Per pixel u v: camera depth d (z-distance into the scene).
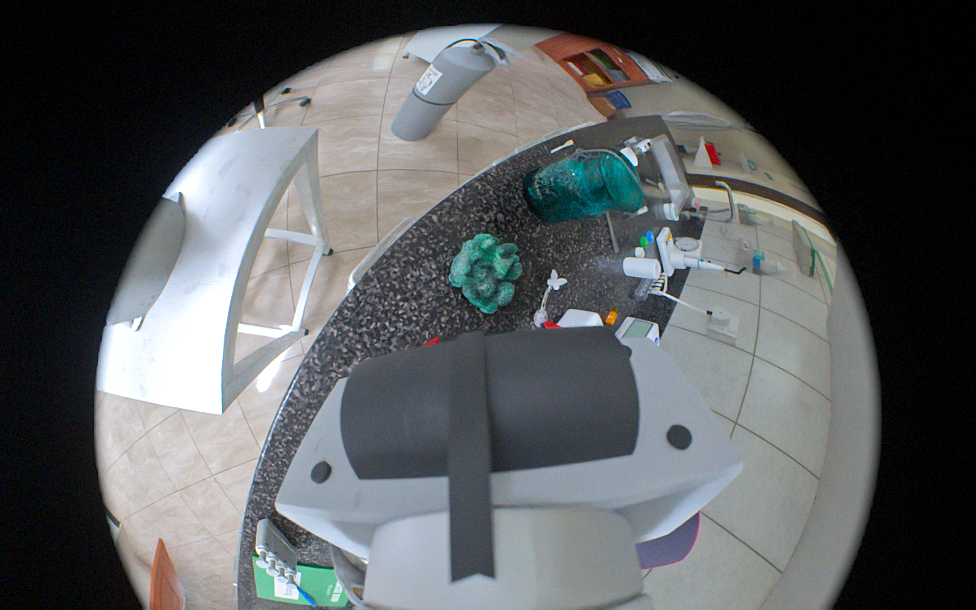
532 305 0.333
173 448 0.469
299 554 0.280
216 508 0.717
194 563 0.571
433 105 0.331
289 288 0.678
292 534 0.263
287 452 0.227
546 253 0.304
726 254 0.415
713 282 0.439
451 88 0.237
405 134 0.510
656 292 0.432
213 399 0.162
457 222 0.224
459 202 0.211
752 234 0.326
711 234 0.471
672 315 0.508
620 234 0.364
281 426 0.213
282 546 0.235
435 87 0.223
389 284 0.222
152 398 0.083
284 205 0.470
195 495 0.604
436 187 0.781
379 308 0.228
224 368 0.166
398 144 0.559
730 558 0.228
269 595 0.254
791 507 0.165
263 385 0.765
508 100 0.544
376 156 0.554
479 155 0.760
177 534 0.476
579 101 0.617
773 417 0.254
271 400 0.812
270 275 0.599
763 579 0.152
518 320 0.332
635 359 0.060
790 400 0.225
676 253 0.445
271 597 0.258
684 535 0.175
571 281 0.352
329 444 0.056
